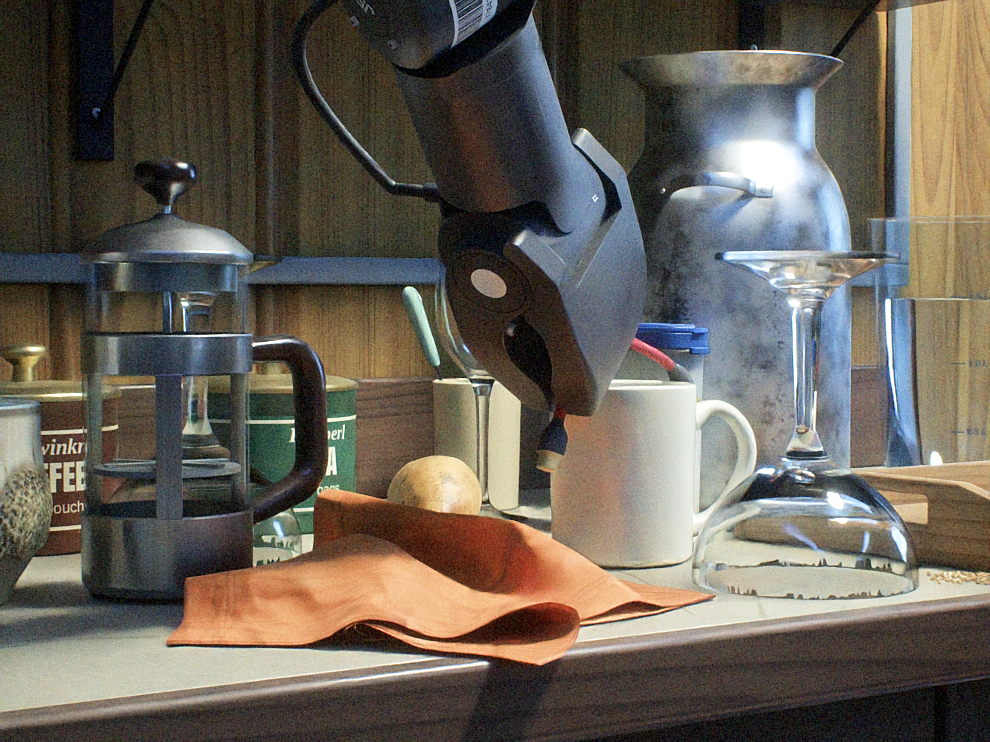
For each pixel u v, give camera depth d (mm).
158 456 870
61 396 1038
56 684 700
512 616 812
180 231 879
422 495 1060
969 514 992
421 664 737
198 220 1272
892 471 1216
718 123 1243
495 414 1251
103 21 1224
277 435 1127
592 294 890
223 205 1281
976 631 892
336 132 922
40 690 690
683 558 1009
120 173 1241
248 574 833
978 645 893
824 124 1572
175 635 786
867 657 855
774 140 1246
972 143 1671
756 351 1222
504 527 913
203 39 1269
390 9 773
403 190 930
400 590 811
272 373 1170
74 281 1213
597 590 849
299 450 960
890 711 894
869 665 856
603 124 1450
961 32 1657
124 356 870
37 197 1211
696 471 1135
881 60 1605
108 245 876
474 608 813
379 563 842
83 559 895
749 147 1240
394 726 722
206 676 715
